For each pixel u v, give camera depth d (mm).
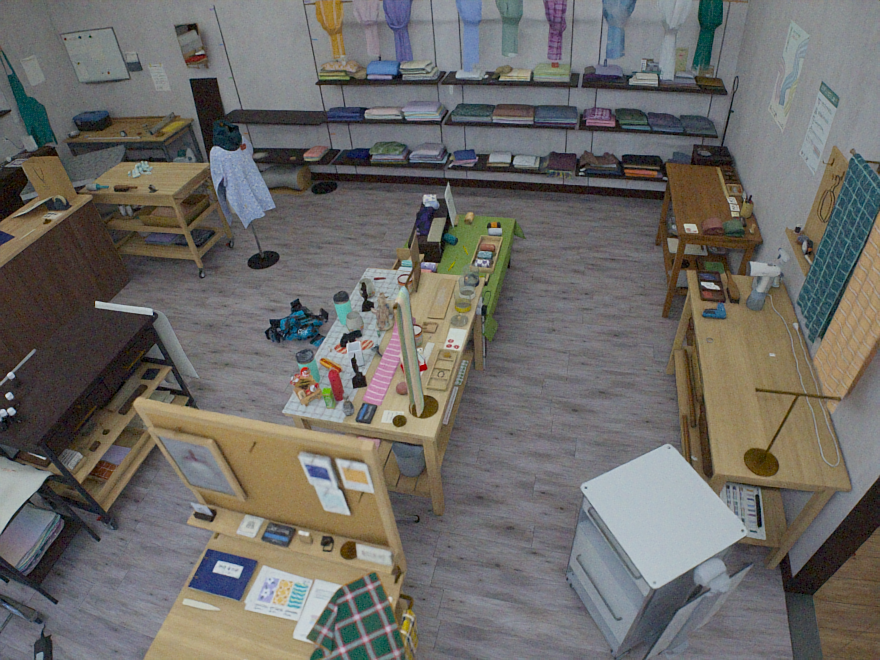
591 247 4741
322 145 5854
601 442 3179
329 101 5496
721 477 2126
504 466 3104
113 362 2768
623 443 3160
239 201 4327
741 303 2832
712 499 1905
